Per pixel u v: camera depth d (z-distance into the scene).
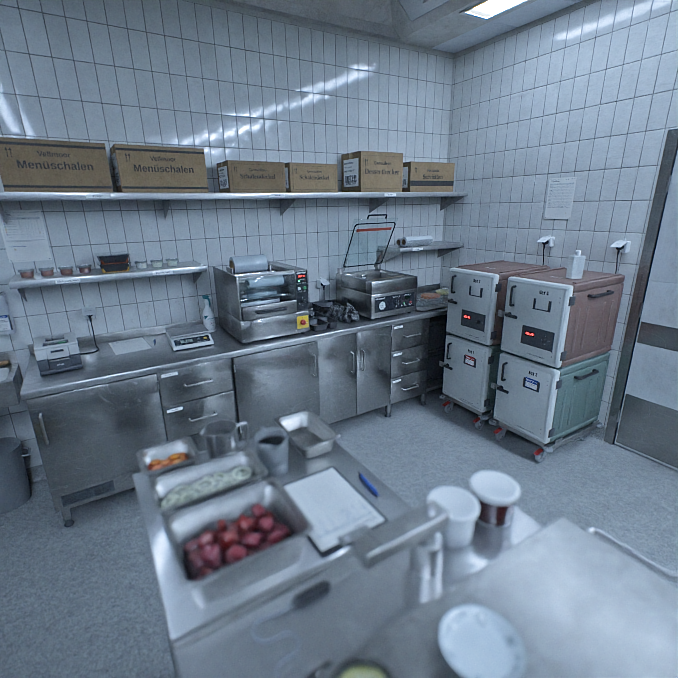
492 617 0.845
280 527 1.152
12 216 2.474
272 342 2.812
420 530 0.974
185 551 1.107
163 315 3.052
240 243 3.214
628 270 2.891
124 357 2.584
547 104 3.164
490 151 3.641
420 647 0.812
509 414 3.093
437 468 2.938
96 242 2.724
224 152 2.992
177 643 0.882
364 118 3.495
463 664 0.772
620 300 2.909
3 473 2.536
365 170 3.273
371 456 3.089
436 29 3.247
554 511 2.522
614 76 2.771
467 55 3.676
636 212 2.793
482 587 0.933
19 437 2.778
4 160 2.163
